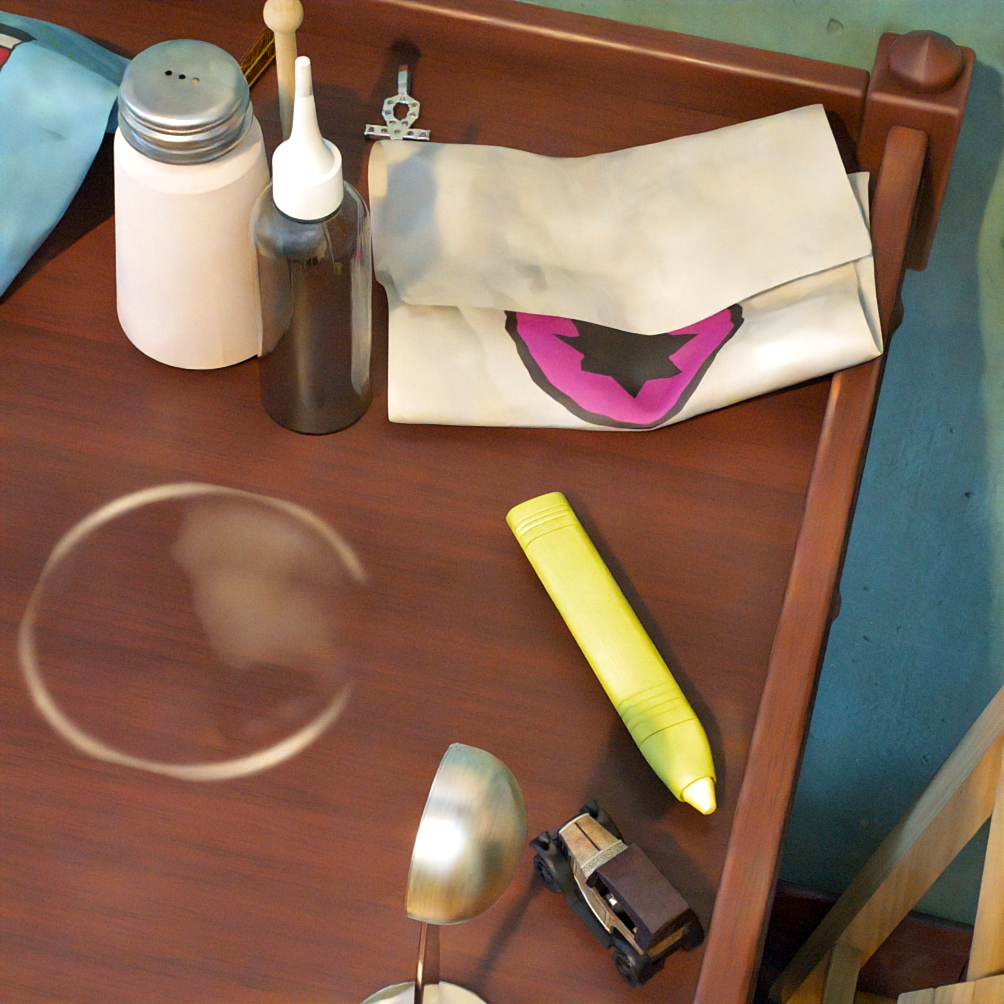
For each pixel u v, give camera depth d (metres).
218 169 0.781
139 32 0.936
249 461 0.823
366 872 0.738
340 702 0.771
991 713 1.200
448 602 0.794
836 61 0.986
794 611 0.767
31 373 0.842
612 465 0.827
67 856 0.738
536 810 0.752
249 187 0.791
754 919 0.707
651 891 0.703
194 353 0.832
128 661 0.778
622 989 0.719
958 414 1.131
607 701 0.774
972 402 1.122
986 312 1.075
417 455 0.827
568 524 0.790
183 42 0.780
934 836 1.268
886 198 0.866
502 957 0.724
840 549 0.782
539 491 0.820
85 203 0.886
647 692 0.754
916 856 1.291
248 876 0.736
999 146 1.000
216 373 0.844
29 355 0.846
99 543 0.803
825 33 0.976
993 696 1.294
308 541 0.806
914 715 1.325
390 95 0.921
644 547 0.808
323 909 0.731
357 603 0.793
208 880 0.735
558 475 0.824
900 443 1.156
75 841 0.741
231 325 0.825
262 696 0.772
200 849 0.741
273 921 0.728
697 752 0.744
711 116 0.920
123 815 0.747
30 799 0.749
